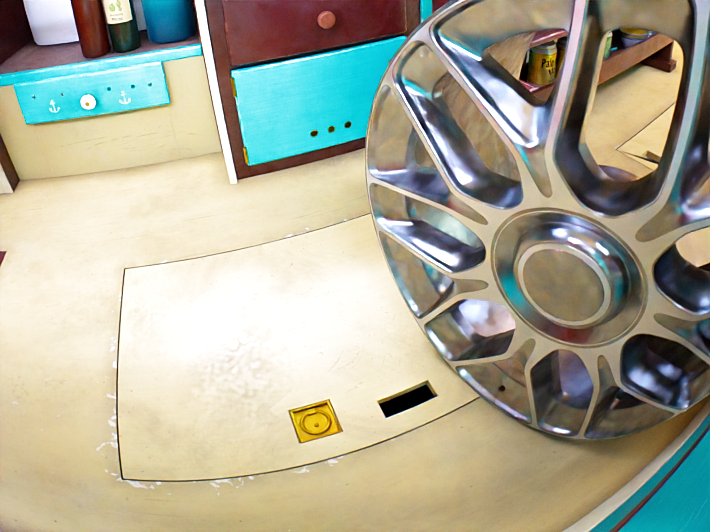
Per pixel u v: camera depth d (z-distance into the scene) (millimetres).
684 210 134
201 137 907
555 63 769
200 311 476
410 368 351
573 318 199
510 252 275
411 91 362
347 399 321
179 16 898
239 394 338
